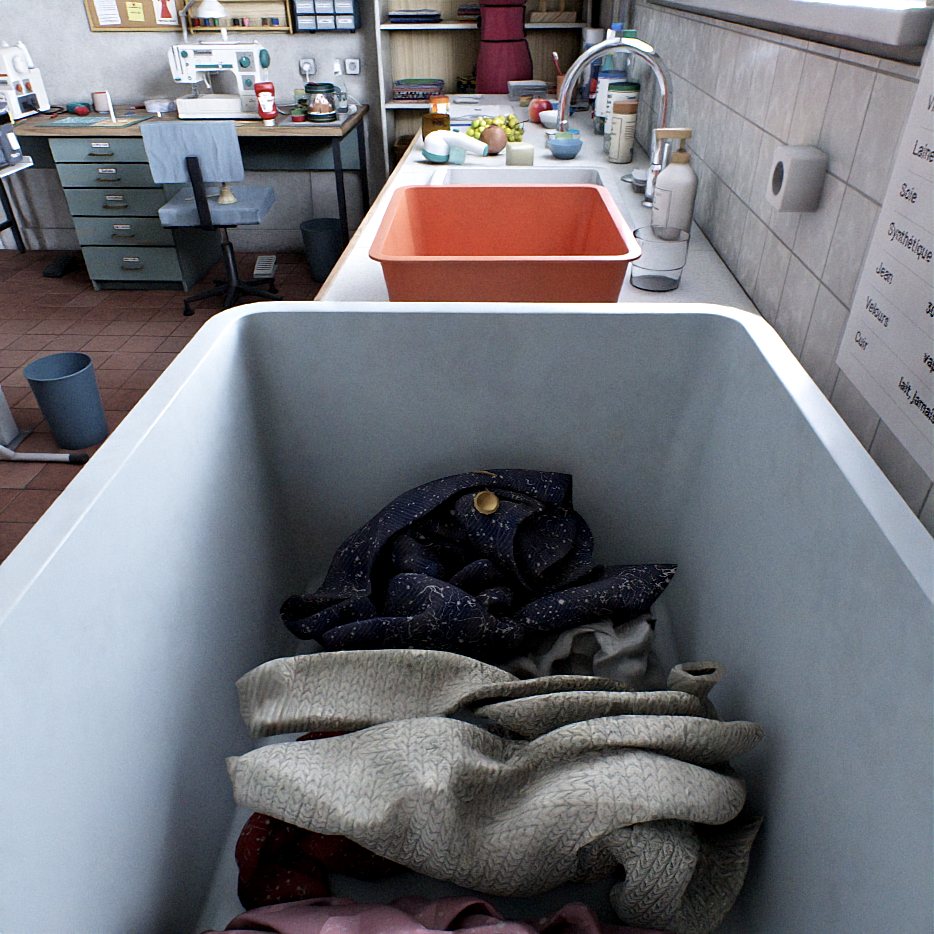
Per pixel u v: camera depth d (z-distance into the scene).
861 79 0.765
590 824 0.307
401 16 3.301
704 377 0.505
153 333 3.249
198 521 0.413
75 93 3.797
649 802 0.300
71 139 3.266
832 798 0.311
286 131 3.167
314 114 3.180
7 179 4.062
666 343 0.498
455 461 0.545
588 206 1.138
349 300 1.110
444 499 0.486
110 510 0.331
